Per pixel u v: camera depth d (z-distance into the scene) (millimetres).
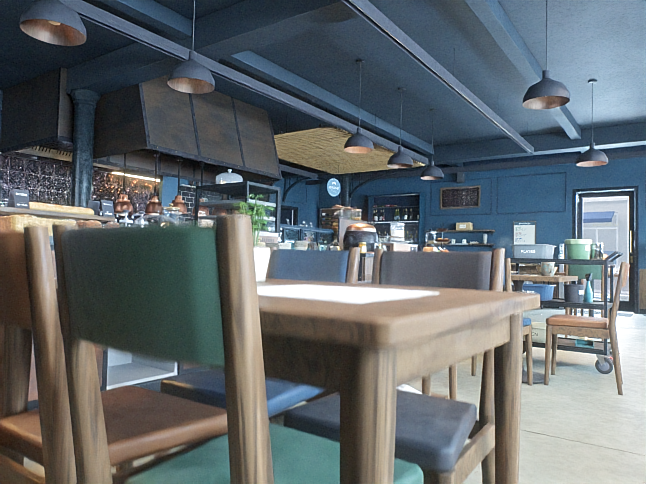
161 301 571
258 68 5558
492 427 1247
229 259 523
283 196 11984
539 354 4610
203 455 893
